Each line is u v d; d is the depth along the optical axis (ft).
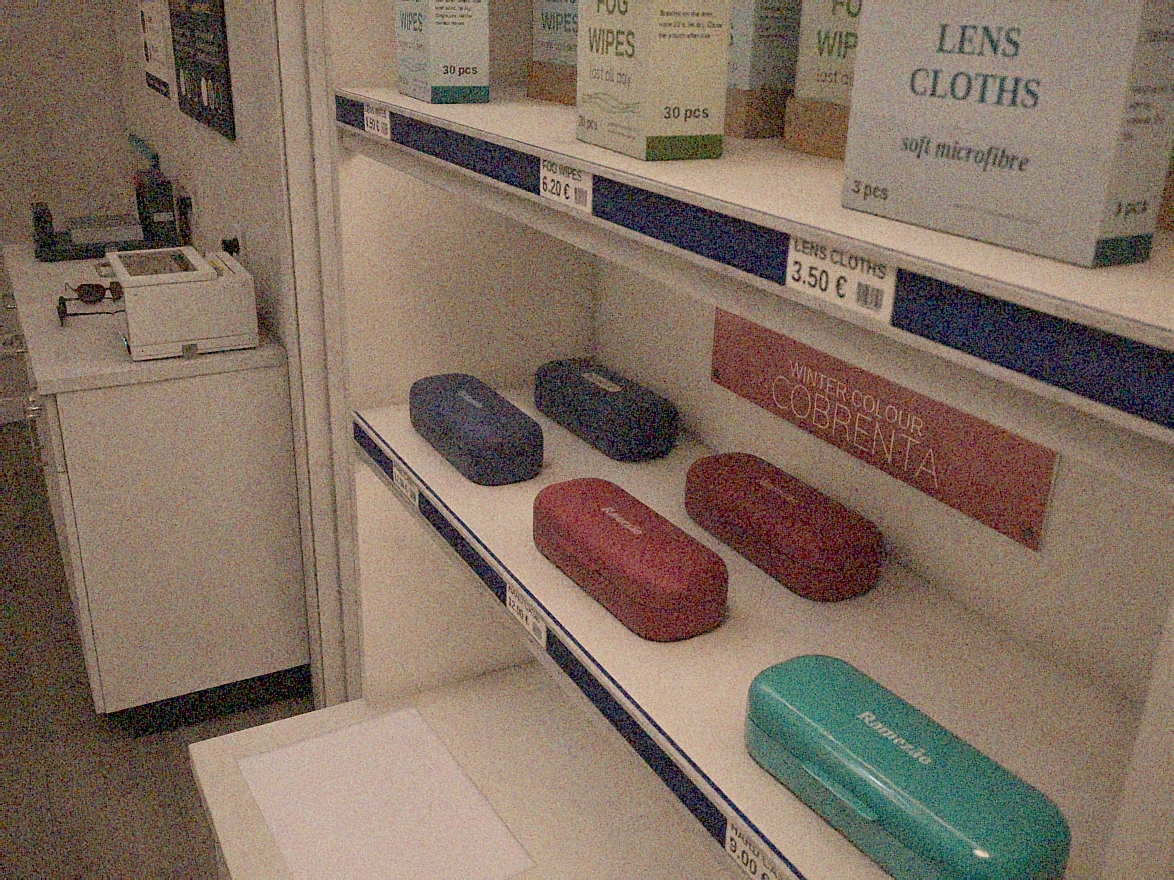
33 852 7.125
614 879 3.029
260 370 7.685
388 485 3.172
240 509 7.958
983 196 1.292
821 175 1.765
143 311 7.283
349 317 3.235
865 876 1.622
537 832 3.190
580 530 2.341
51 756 8.004
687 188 1.618
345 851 3.097
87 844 7.203
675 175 1.726
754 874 1.713
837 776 1.665
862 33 1.414
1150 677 1.988
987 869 1.475
